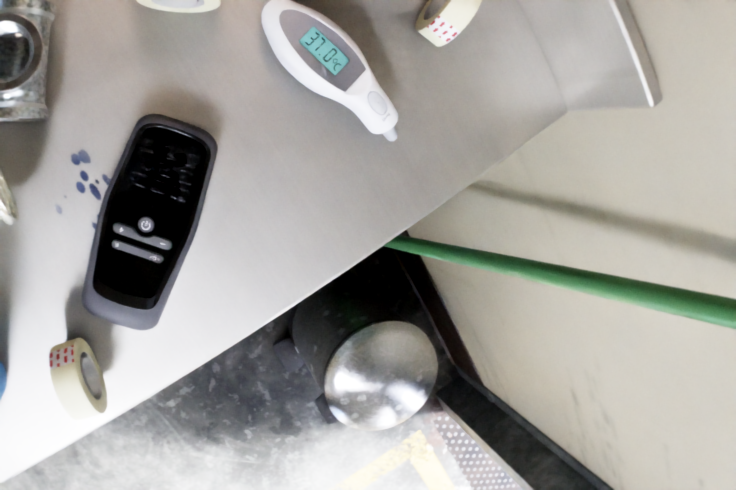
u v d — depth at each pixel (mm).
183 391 1282
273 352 1311
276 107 344
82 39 312
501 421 1169
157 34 321
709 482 439
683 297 315
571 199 501
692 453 462
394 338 952
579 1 303
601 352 597
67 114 318
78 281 337
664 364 462
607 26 292
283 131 348
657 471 567
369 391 947
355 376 943
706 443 426
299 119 349
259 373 1313
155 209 319
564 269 454
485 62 368
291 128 348
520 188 593
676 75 281
